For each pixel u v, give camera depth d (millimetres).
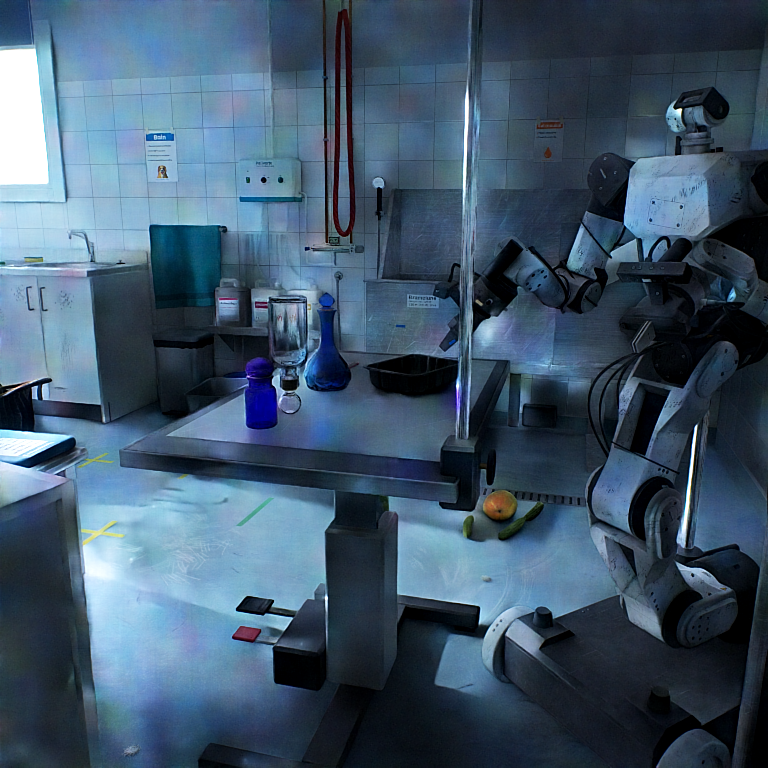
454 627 2103
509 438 3893
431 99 3779
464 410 1124
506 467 3444
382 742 1642
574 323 3025
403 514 2894
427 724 1701
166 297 4340
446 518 2859
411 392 1632
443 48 3713
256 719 1714
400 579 2378
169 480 3245
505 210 3671
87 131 4340
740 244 1378
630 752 1439
